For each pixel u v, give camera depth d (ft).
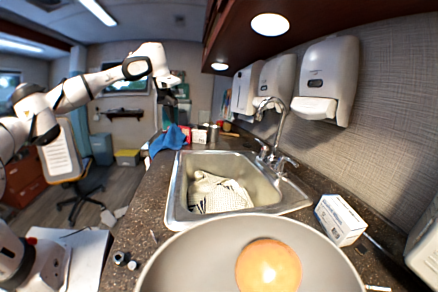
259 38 1.323
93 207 3.308
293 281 0.246
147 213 0.723
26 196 1.856
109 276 0.310
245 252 0.382
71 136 2.369
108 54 4.715
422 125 0.254
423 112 0.238
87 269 0.562
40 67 2.775
